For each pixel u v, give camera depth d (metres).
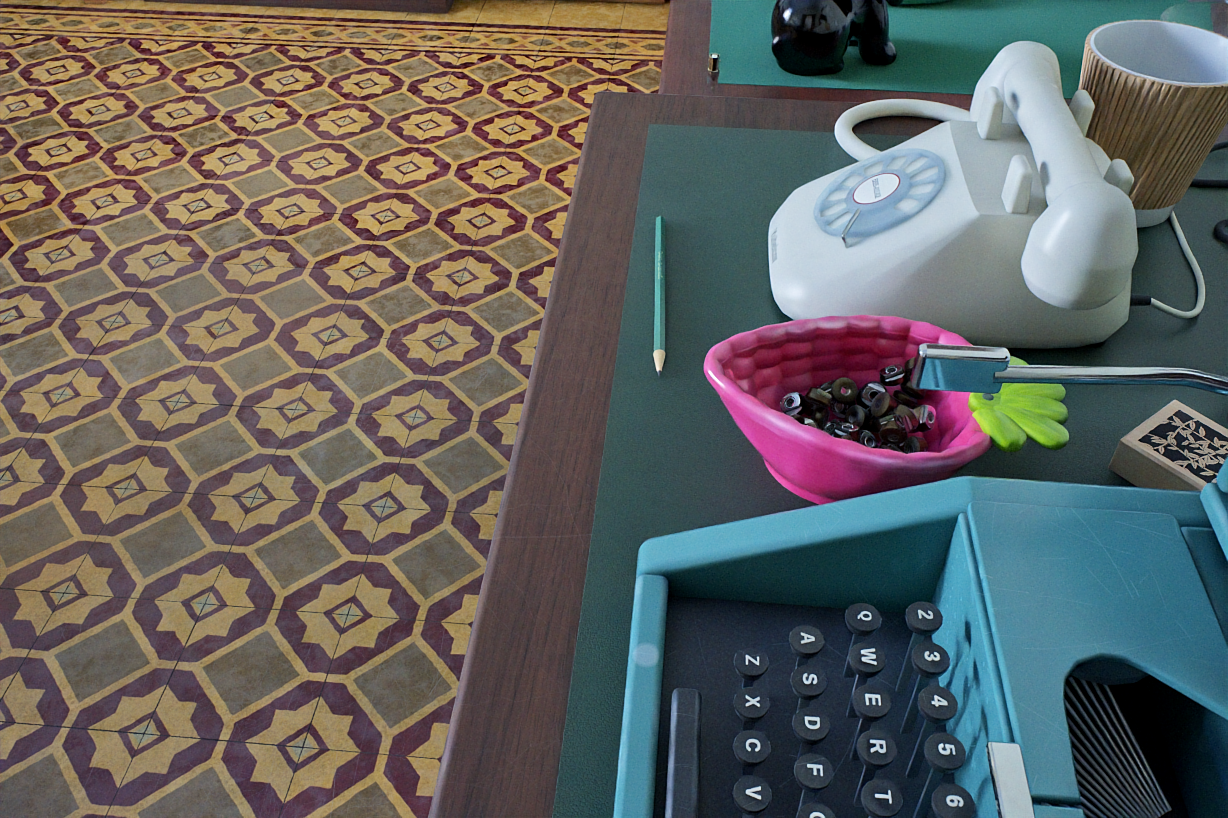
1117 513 0.423
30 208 2.193
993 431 0.508
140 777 1.256
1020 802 0.332
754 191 0.781
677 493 0.555
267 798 1.238
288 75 2.660
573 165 2.332
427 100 2.562
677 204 0.767
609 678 0.471
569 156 2.362
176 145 2.392
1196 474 0.529
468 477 1.624
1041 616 0.385
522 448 0.580
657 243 0.719
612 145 0.832
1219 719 0.386
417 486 1.610
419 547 1.521
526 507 0.548
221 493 1.597
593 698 0.464
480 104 2.547
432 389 1.776
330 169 2.315
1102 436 0.588
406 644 1.397
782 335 0.569
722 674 0.455
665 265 0.710
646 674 0.438
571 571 0.517
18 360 1.828
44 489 1.603
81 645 1.394
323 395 1.763
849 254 0.632
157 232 2.127
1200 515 0.430
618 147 0.830
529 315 1.928
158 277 2.012
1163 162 0.698
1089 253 0.543
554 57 2.745
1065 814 0.330
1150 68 0.745
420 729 1.305
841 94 0.988
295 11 2.961
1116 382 0.408
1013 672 0.368
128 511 1.570
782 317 0.668
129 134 2.429
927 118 0.868
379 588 1.466
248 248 2.086
